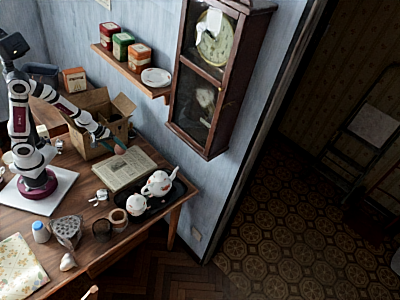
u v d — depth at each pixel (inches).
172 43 50.13
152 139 70.02
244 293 77.63
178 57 42.28
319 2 31.45
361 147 103.62
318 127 112.58
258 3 32.42
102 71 73.83
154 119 65.36
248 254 85.96
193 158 60.71
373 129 91.42
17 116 41.84
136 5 52.74
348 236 97.69
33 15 86.89
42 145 52.22
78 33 74.51
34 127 49.36
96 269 70.48
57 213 52.26
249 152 47.91
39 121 66.52
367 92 91.01
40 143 52.16
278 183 108.84
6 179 55.09
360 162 106.28
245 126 46.11
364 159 104.70
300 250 90.30
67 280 44.82
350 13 88.19
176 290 74.83
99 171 59.67
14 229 48.72
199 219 70.16
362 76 93.39
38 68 72.69
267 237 91.34
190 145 49.28
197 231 73.11
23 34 88.14
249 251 86.71
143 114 68.00
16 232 48.44
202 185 62.67
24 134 44.18
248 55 36.88
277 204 101.58
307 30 33.70
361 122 93.23
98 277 73.37
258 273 82.37
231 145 50.43
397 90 87.96
